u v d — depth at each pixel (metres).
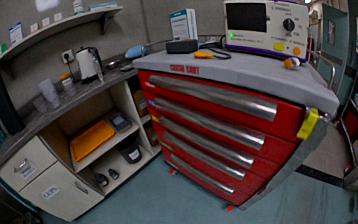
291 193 0.548
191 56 0.385
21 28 0.220
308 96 0.146
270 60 0.294
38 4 0.277
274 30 0.258
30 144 0.292
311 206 0.350
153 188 0.874
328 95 0.112
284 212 0.453
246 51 0.368
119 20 0.875
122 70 0.690
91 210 0.655
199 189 0.826
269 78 0.196
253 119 0.261
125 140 1.035
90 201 0.604
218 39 0.729
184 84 0.337
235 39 0.367
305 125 0.148
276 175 0.255
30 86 0.473
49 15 0.406
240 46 0.368
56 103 0.482
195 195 0.788
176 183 0.898
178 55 0.427
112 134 0.758
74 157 0.591
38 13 0.320
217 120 0.331
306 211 0.347
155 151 1.081
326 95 0.115
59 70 0.645
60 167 0.433
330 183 0.366
